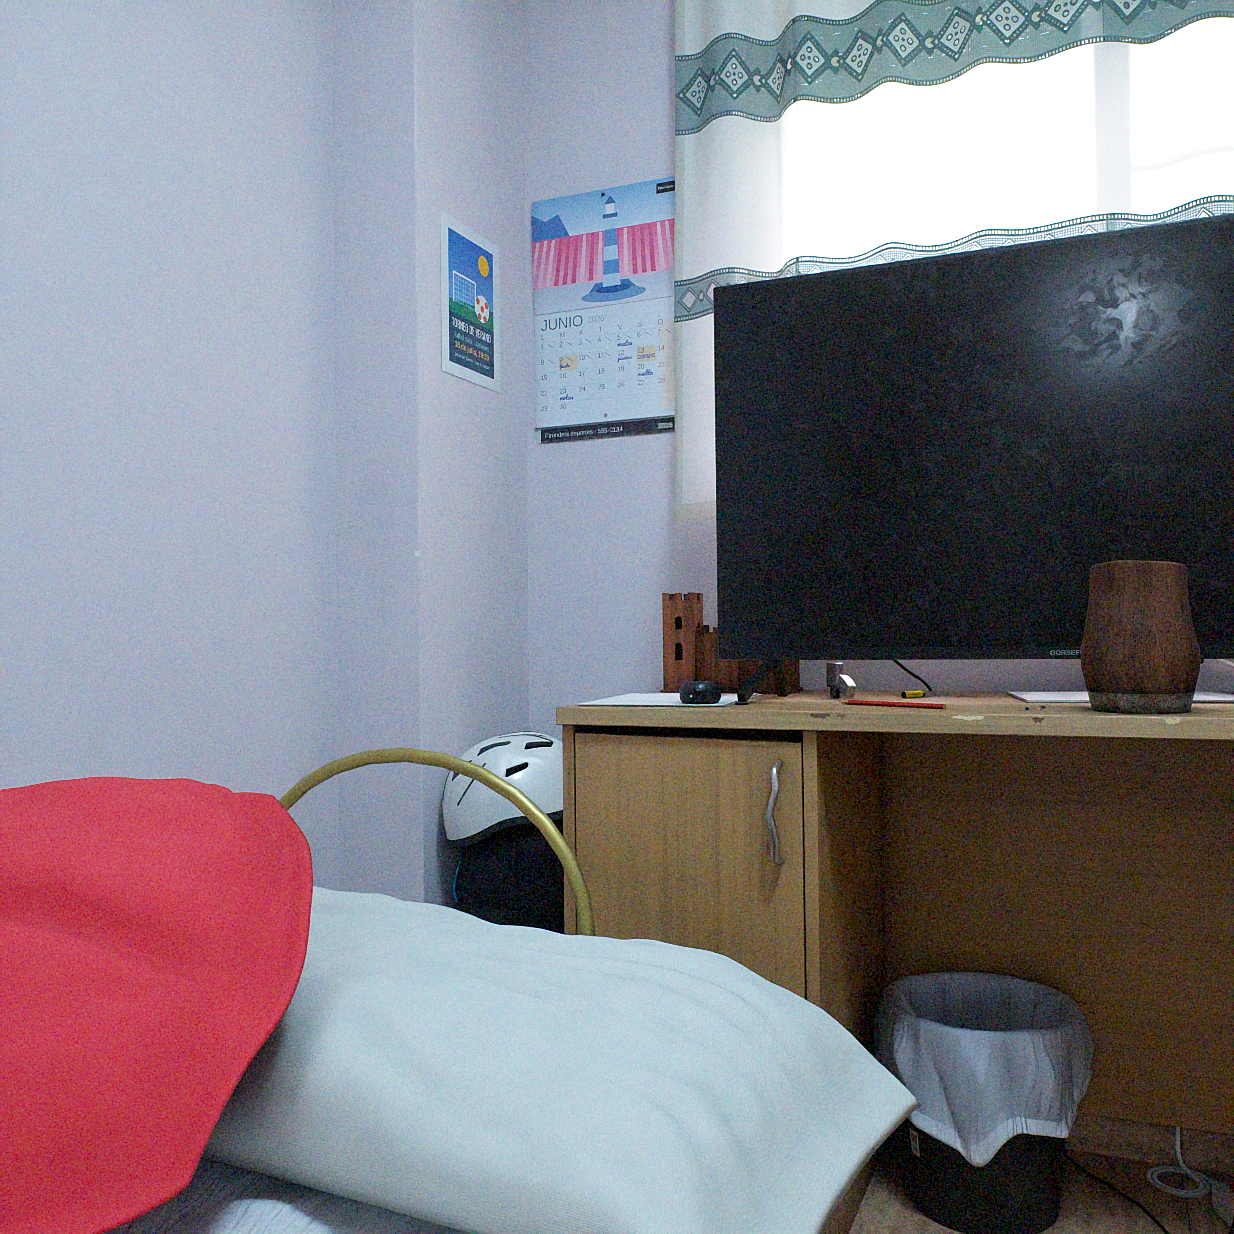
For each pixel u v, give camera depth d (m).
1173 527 1.414
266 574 1.737
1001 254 1.499
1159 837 1.665
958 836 1.780
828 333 1.592
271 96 1.765
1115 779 1.689
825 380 1.594
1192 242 1.407
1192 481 1.405
